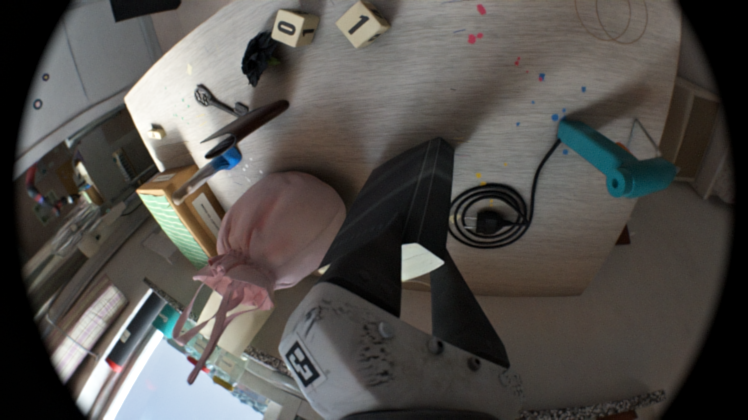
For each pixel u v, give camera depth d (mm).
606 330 309
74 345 331
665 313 257
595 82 179
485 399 60
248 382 468
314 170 378
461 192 325
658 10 93
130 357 493
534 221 315
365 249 103
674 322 229
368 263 94
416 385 54
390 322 70
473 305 120
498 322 415
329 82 279
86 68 640
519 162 271
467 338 96
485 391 63
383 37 229
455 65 227
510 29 185
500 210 323
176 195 303
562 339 339
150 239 790
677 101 378
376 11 202
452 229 372
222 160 381
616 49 147
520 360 339
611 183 144
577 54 171
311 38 243
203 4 858
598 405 185
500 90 228
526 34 182
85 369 339
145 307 560
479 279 431
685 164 421
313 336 59
